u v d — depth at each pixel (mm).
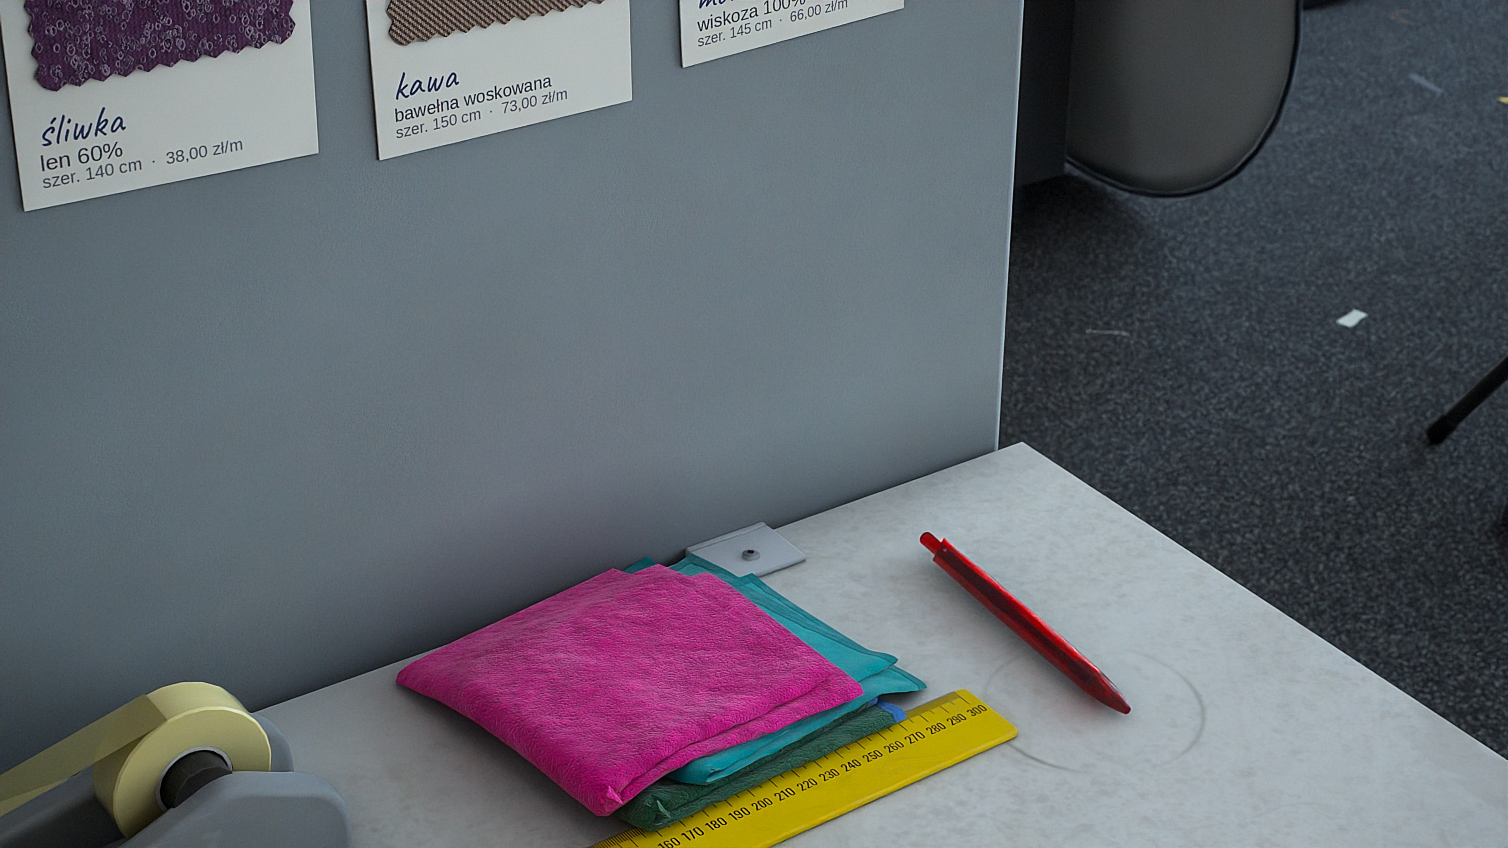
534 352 910
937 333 1030
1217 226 3063
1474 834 836
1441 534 2402
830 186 960
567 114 871
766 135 930
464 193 862
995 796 856
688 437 973
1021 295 2884
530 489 937
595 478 954
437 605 935
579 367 925
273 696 908
